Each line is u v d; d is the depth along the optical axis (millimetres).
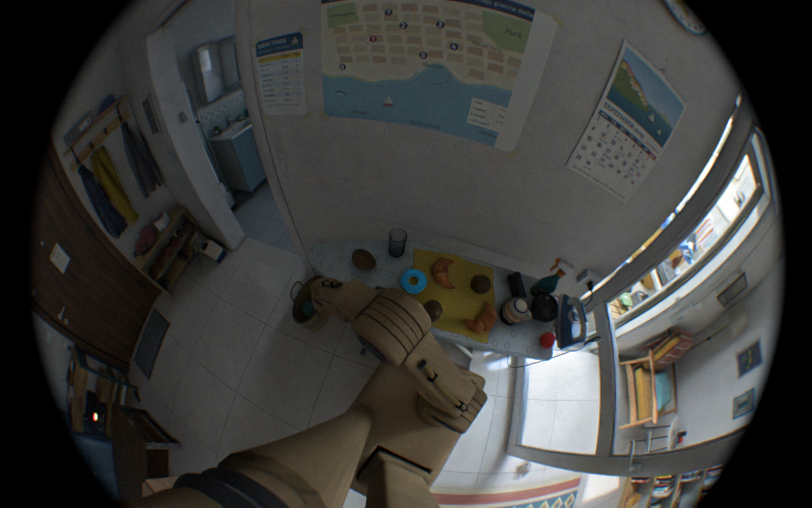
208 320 1327
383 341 212
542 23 226
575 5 141
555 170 529
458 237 878
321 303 394
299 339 1409
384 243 890
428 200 772
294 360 1317
